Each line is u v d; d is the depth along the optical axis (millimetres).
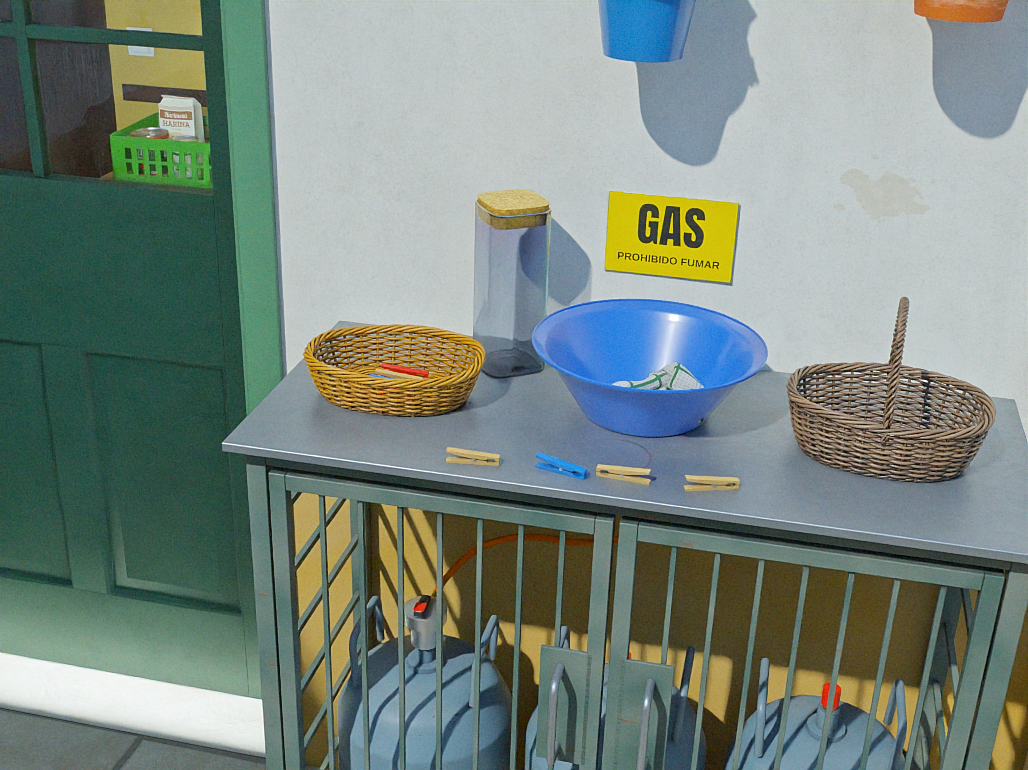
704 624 2263
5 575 2806
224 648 2746
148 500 2633
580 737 1862
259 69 2014
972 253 1896
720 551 1685
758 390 1968
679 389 1856
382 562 2366
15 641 2878
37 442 2641
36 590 2801
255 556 1865
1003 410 1929
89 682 2829
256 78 2022
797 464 1752
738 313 2016
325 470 1776
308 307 2183
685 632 2278
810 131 1879
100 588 2757
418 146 2025
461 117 1990
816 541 1649
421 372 1933
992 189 1853
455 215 2057
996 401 1957
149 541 2677
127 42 2239
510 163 2001
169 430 2550
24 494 2702
